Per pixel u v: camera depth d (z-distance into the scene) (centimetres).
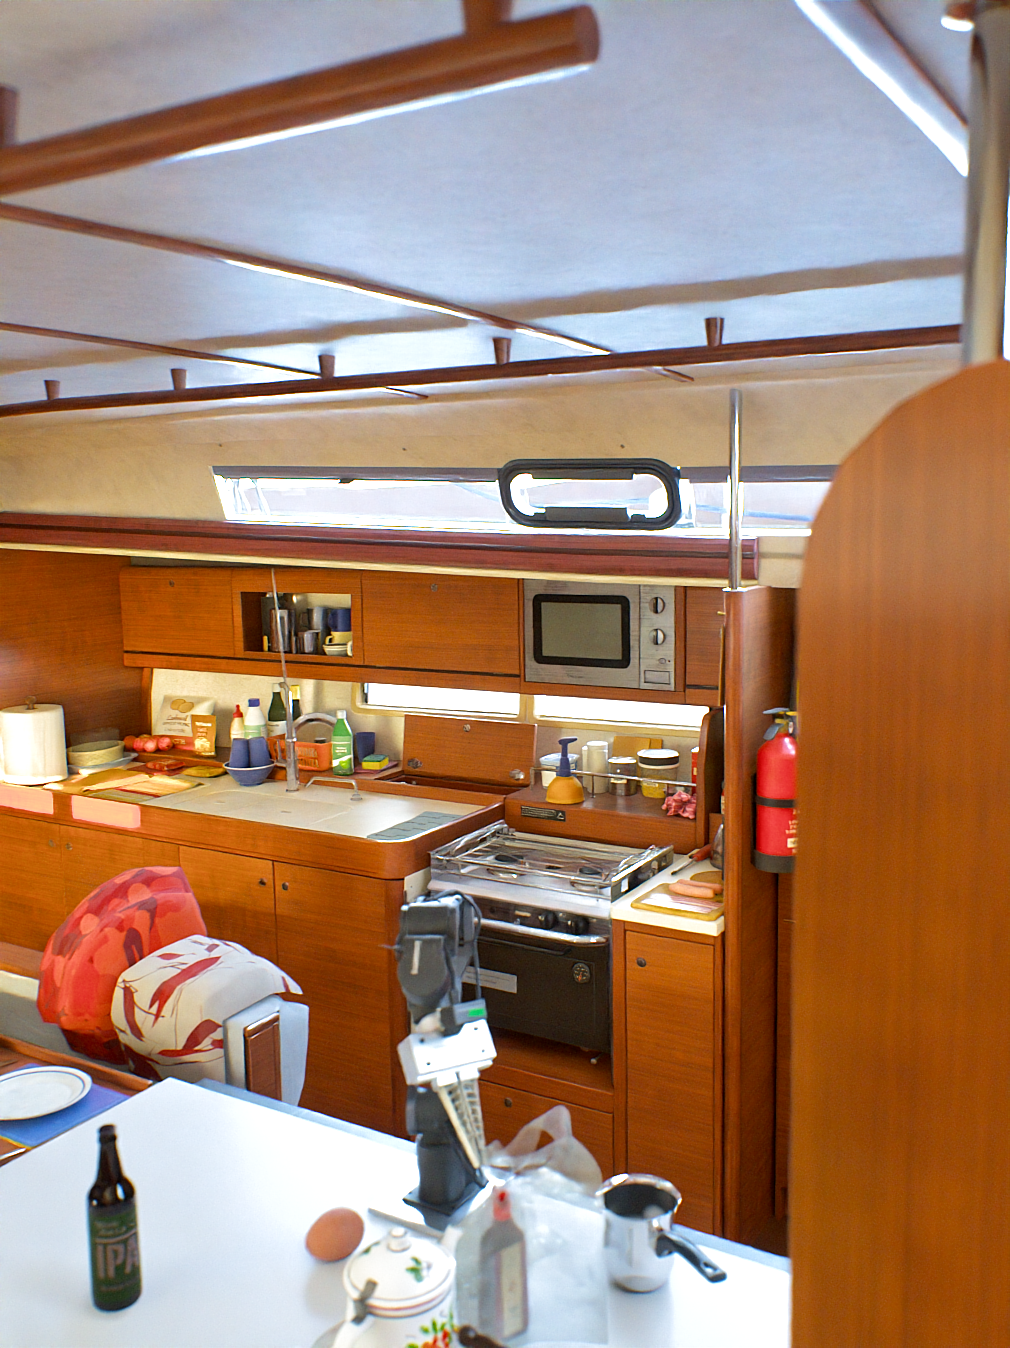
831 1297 75.4
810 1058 74.1
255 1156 180.9
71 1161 180.6
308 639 419.0
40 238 134.7
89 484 384.2
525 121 95.8
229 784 406.9
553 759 377.3
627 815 346.0
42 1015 255.7
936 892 69.0
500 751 389.9
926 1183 71.4
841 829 71.3
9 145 84.3
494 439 304.4
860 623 69.3
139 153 76.9
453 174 111.6
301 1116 193.2
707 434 276.9
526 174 112.2
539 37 61.4
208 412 334.1
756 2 72.8
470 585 378.1
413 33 76.1
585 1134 303.7
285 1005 256.9
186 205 121.0
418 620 389.8
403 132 97.9
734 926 278.0
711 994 281.2
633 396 275.2
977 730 66.7
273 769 413.1
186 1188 172.7
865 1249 73.8
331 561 347.5
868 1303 74.2
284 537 351.7
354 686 432.4
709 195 121.6
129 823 374.7
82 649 445.4
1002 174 74.1
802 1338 76.8
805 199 124.0
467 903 181.4
